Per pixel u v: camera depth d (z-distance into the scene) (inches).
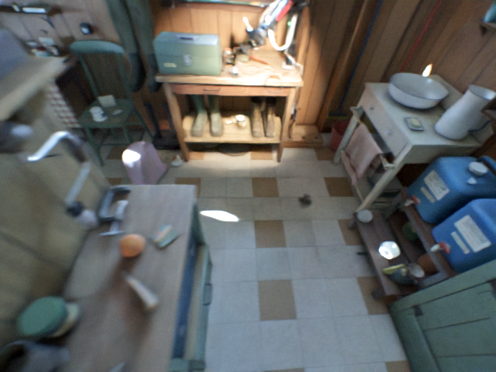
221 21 65.72
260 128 77.73
